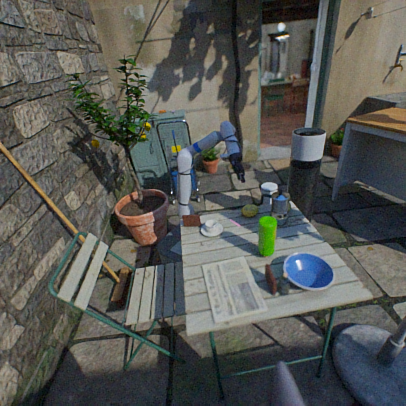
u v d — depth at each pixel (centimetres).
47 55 173.7
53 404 127.9
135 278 138.1
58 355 146.3
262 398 120.8
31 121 148.2
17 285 122.5
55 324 148.1
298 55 965.8
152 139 309.2
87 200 205.0
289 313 83.9
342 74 320.9
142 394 127.6
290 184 198.1
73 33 216.6
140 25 276.6
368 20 290.2
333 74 320.1
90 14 261.0
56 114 175.1
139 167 329.3
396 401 109.7
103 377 136.5
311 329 147.5
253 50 298.4
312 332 145.9
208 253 112.9
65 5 210.0
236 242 117.5
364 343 131.3
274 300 88.4
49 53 176.6
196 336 151.1
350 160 240.4
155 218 207.6
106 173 252.0
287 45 954.6
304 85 612.6
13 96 135.4
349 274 94.7
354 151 236.3
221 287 94.9
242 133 354.7
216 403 121.0
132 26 276.5
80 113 213.5
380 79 327.9
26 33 154.8
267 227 93.9
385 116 211.3
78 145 203.0
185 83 312.8
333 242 209.2
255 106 335.1
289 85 609.9
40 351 133.5
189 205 167.8
